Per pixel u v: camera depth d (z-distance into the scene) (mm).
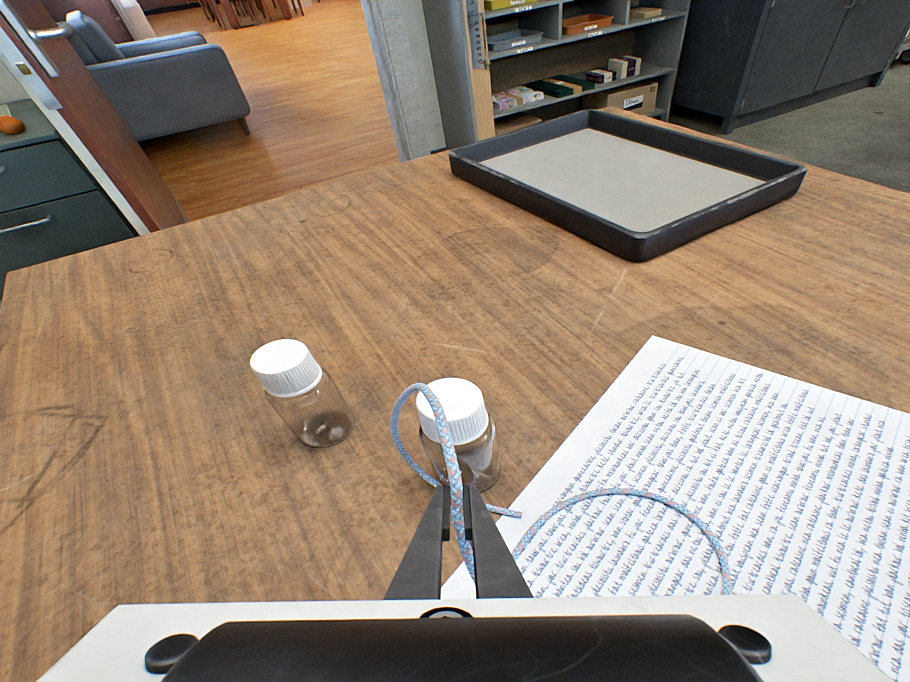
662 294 421
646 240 436
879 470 284
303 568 276
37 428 378
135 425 370
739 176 548
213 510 310
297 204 623
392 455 327
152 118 2990
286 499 310
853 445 297
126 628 75
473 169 588
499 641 51
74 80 1258
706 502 281
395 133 2526
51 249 1579
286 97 3930
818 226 473
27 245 1543
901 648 222
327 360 402
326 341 420
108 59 2841
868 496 274
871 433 302
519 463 313
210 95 3040
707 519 273
